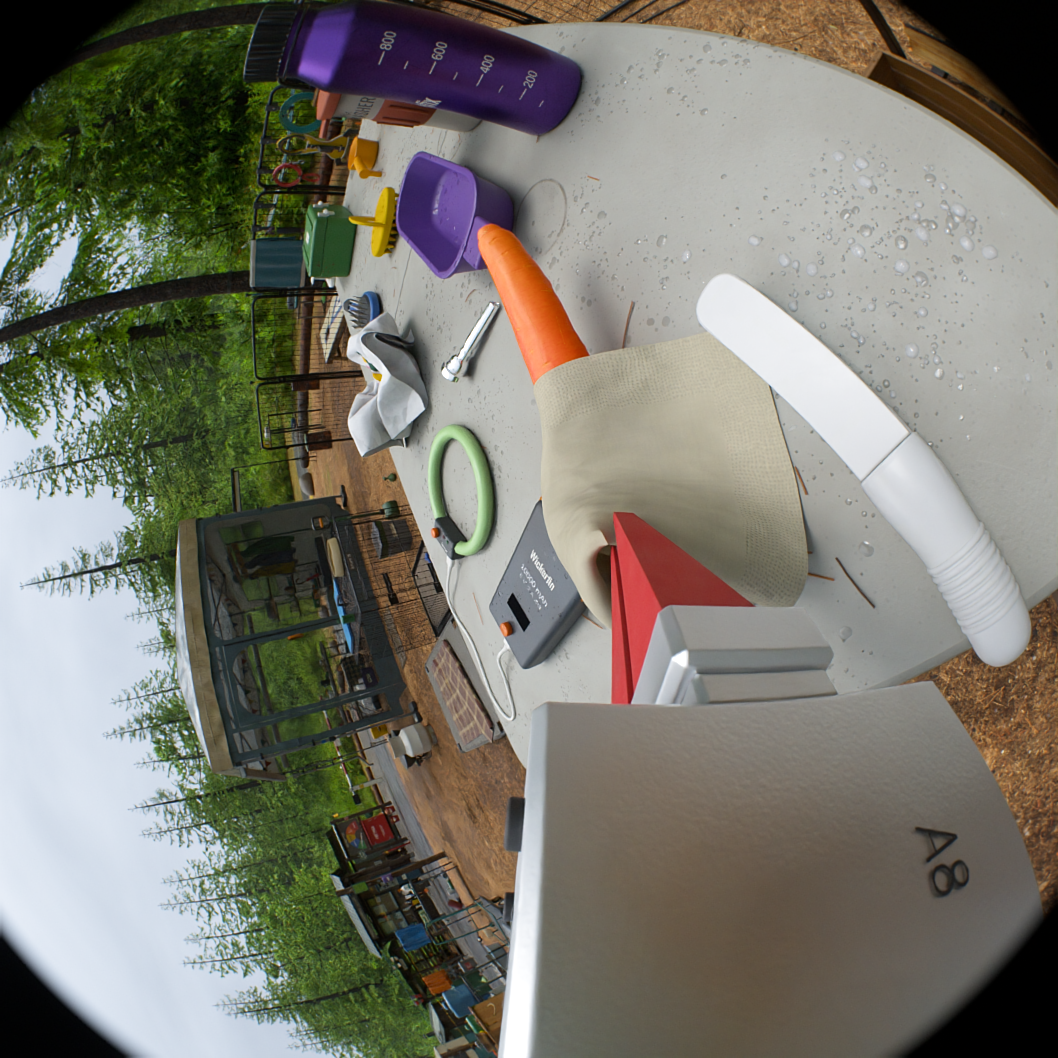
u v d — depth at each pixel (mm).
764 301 128
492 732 1925
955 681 490
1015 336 62
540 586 298
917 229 80
